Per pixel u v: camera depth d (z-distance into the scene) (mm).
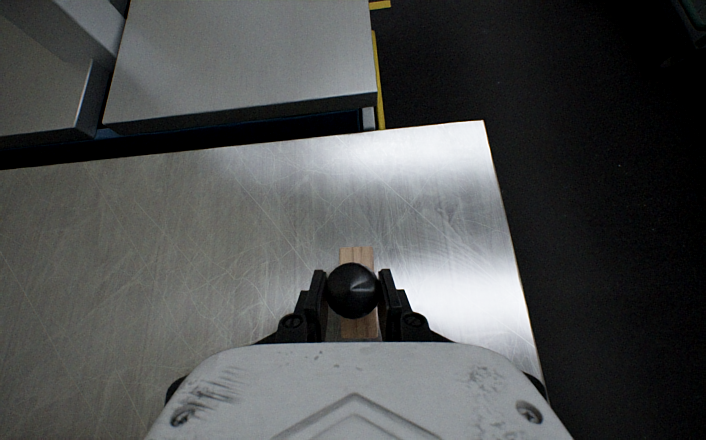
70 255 232
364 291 130
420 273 199
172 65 282
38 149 306
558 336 870
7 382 207
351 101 258
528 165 1038
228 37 285
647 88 1076
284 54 271
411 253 203
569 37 1179
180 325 206
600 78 1109
